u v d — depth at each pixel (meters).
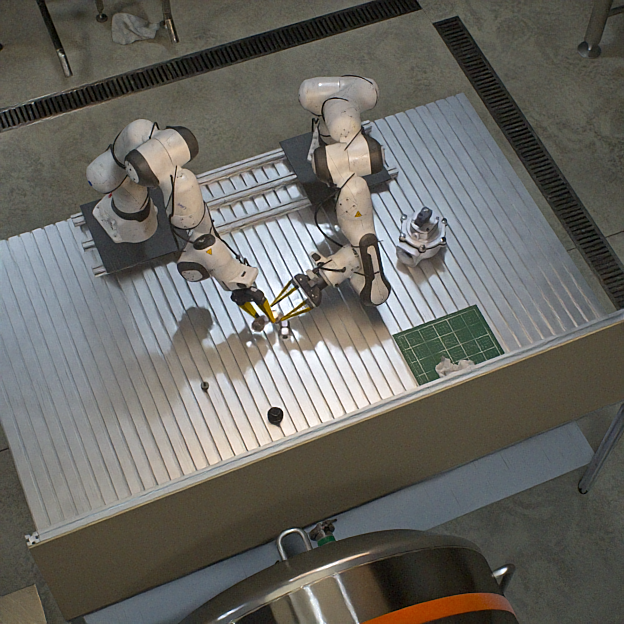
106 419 3.608
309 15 5.701
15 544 4.302
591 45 5.567
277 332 3.794
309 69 5.522
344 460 3.160
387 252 3.948
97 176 3.574
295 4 5.737
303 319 3.807
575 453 4.287
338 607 2.919
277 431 3.600
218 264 3.529
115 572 3.145
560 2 5.783
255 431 3.599
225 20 5.672
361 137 3.567
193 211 3.383
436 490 4.201
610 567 4.307
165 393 3.659
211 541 3.245
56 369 3.693
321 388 3.680
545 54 5.604
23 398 3.639
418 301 3.852
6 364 3.699
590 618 4.208
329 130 3.580
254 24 5.662
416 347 3.759
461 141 4.201
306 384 3.686
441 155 4.166
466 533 4.362
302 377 3.698
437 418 3.187
